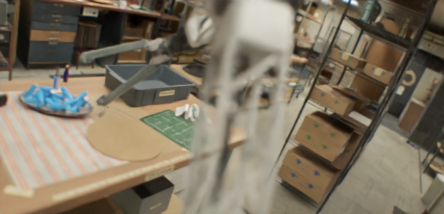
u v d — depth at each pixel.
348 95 2.557
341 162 2.349
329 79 7.447
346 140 2.276
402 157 4.807
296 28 4.208
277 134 0.377
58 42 3.135
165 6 4.195
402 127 7.043
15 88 1.041
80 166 0.796
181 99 1.514
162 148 1.042
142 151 0.979
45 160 0.758
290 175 2.522
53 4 2.865
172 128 1.209
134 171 0.873
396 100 8.261
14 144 0.762
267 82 0.432
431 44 5.587
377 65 3.397
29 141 0.800
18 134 0.807
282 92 0.386
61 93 1.090
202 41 0.836
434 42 5.557
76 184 0.729
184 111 1.414
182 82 1.584
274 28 0.389
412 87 7.926
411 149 5.542
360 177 3.432
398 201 3.145
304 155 2.529
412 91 7.939
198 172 2.444
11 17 2.663
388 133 6.075
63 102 0.997
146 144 1.028
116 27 3.915
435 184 3.240
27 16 2.860
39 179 0.686
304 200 2.574
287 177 2.542
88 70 3.633
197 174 2.417
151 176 0.918
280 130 3.990
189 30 0.822
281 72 0.391
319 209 2.336
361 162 3.909
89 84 1.320
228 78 0.360
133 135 1.052
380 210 2.820
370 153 4.399
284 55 0.395
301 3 0.407
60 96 1.041
